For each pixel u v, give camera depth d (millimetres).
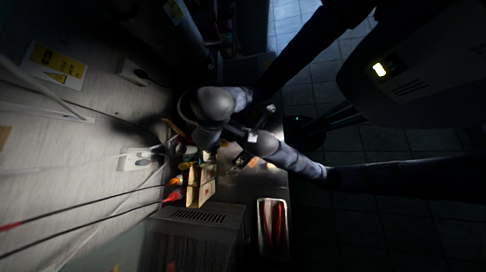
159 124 537
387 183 213
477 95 143
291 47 269
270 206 504
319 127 801
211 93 152
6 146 213
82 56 311
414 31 161
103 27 357
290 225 475
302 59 280
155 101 522
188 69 510
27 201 229
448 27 136
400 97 200
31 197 234
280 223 483
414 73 172
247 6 945
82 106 298
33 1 246
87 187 308
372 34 211
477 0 118
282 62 296
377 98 230
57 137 267
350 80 266
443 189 166
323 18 218
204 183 483
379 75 210
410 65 172
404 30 171
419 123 204
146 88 484
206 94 151
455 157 171
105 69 357
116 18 286
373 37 210
